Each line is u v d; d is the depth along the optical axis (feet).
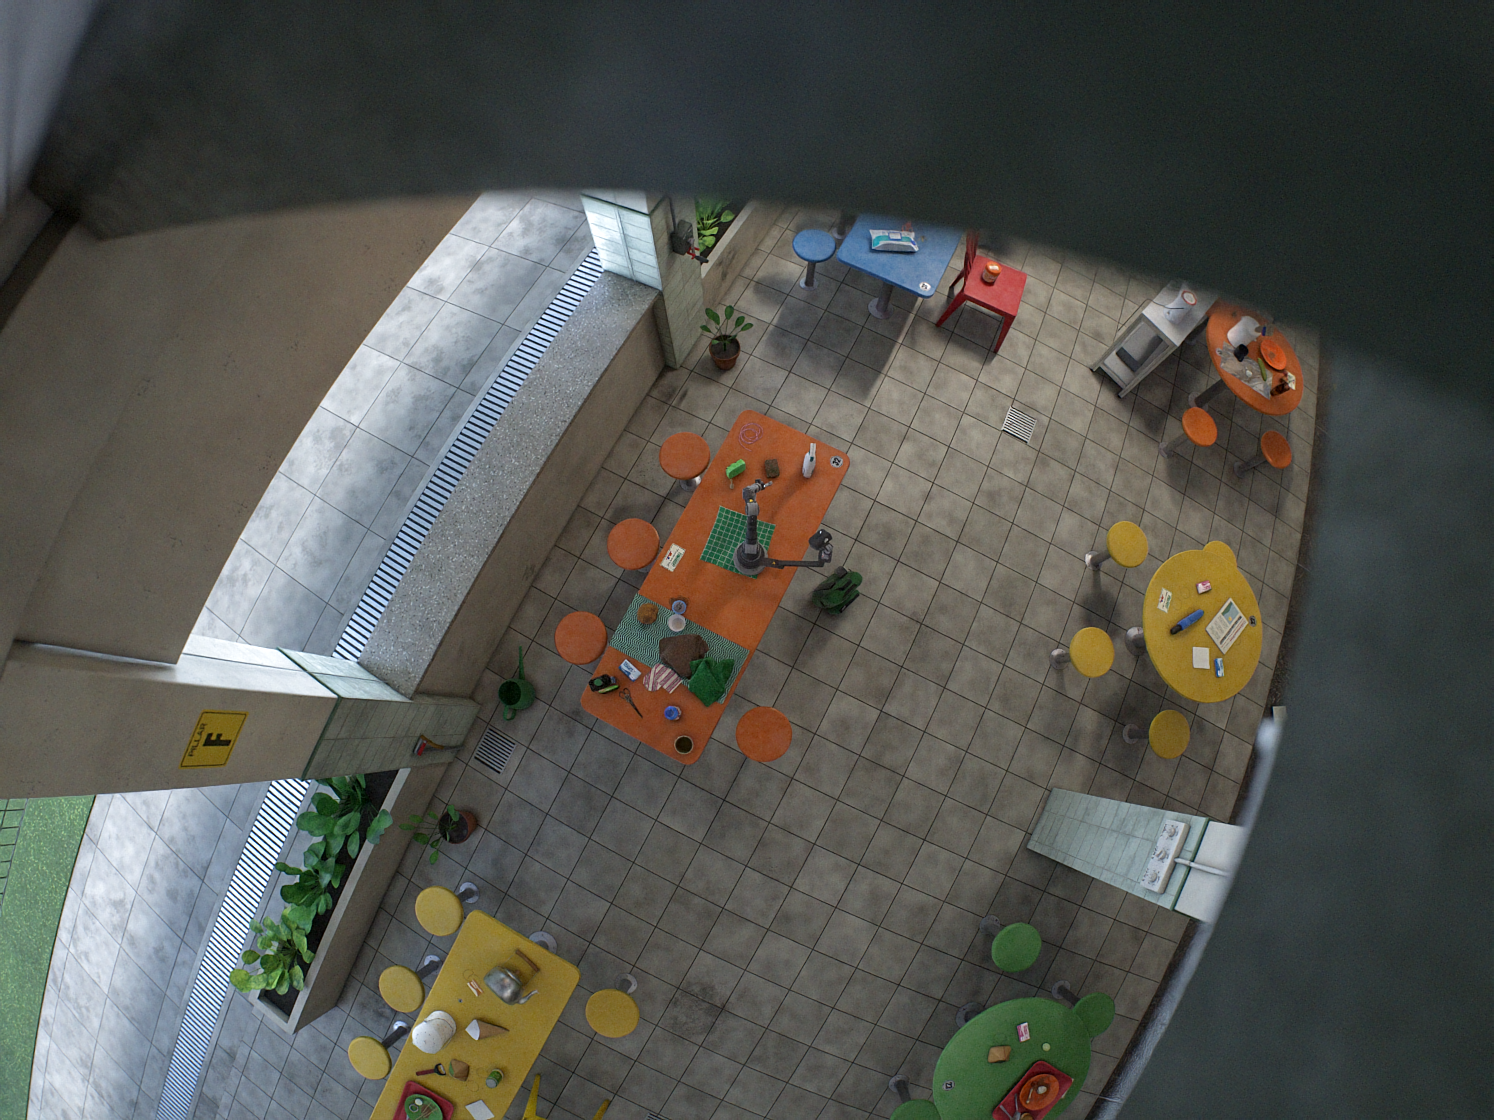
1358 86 0.211
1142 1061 0.774
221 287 3.850
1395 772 0.615
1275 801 0.830
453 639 10.589
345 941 10.160
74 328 2.645
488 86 0.558
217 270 3.503
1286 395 11.401
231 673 5.758
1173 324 11.591
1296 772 0.814
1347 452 0.968
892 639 12.627
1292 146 0.271
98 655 3.958
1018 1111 8.189
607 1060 10.578
